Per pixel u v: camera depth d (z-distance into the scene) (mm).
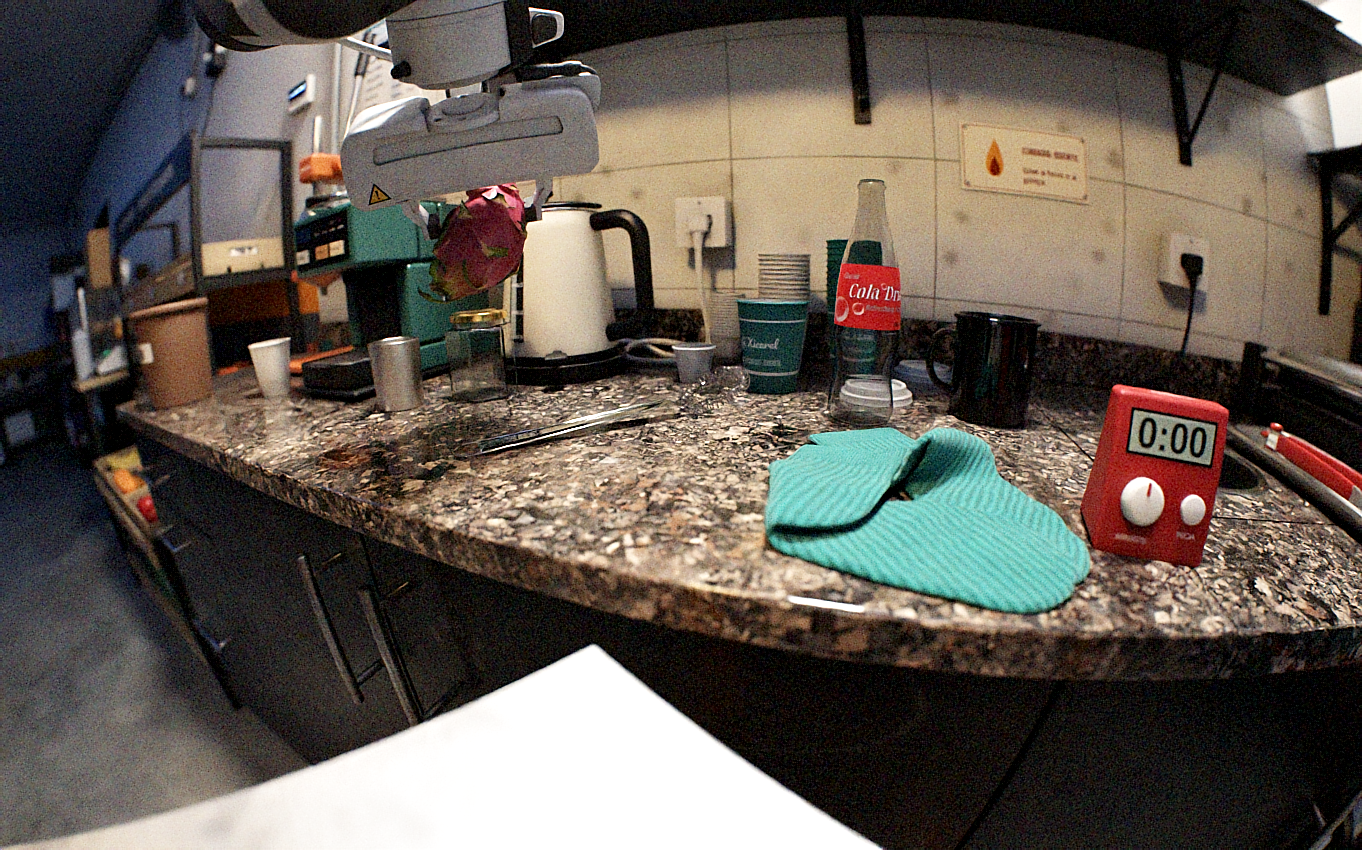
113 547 1678
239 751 874
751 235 731
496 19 247
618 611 243
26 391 2900
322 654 500
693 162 728
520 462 370
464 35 242
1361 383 180
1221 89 344
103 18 1041
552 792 121
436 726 141
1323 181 276
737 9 578
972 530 230
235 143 901
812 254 705
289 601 494
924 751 231
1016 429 406
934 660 187
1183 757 162
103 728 751
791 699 253
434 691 402
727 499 303
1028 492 284
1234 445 318
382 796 112
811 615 203
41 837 338
